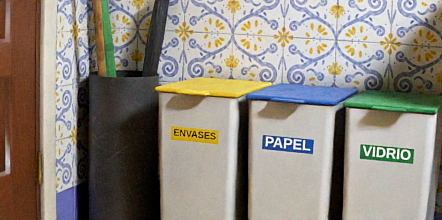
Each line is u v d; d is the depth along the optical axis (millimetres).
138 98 2268
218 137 2084
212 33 2375
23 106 2114
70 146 2336
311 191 2019
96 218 2328
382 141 1939
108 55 2347
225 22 2355
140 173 2303
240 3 2333
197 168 2118
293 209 2043
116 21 2477
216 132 2084
